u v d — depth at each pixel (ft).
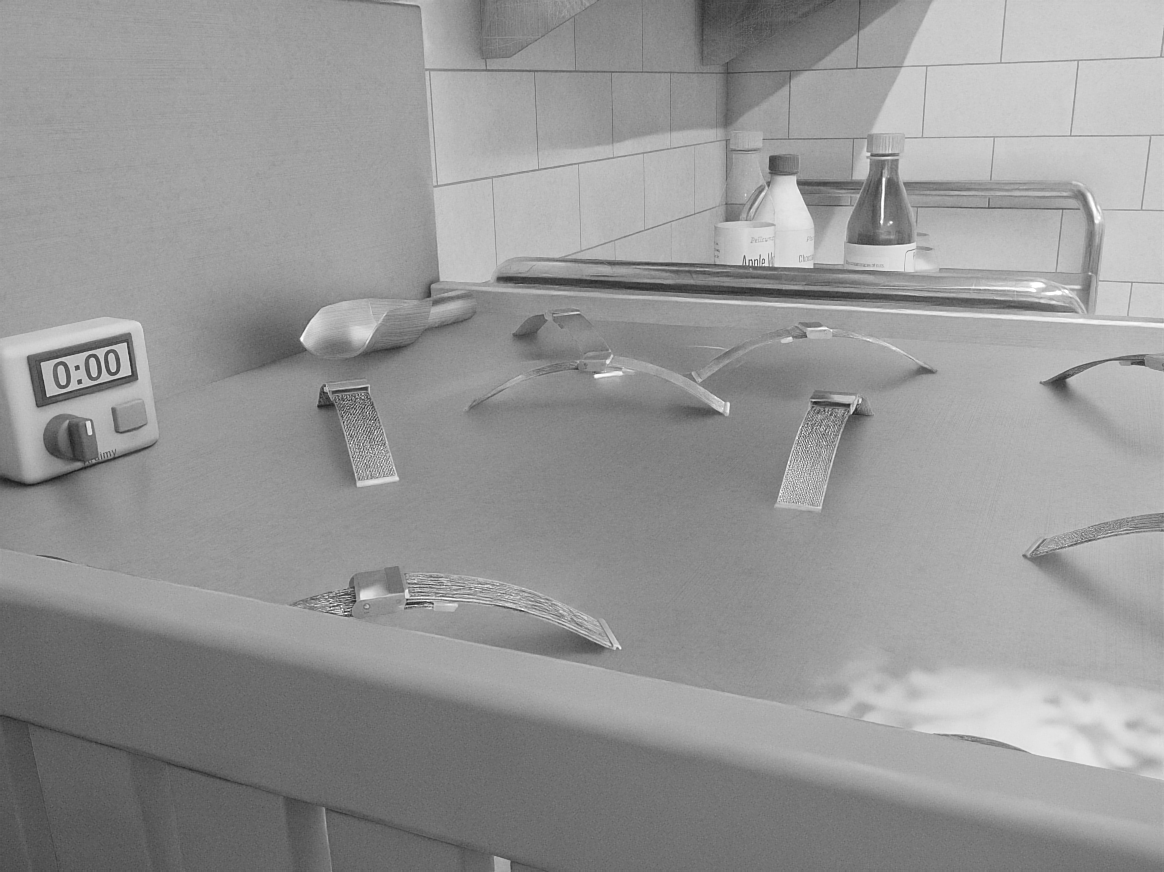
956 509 1.533
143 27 2.089
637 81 4.472
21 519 1.601
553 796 0.477
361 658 0.510
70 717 0.605
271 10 2.399
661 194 4.851
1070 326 2.398
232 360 2.404
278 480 1.733
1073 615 1.220
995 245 5.198
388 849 0.540
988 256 5.226
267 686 0.531
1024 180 4.963
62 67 1.937
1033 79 4.924
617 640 1.195
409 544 1.469
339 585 1.351
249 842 0.583
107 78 2.027
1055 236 5.075
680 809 0.450
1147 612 1.222
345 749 0.522
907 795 0.407
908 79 5.147
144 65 2.101
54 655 0.594
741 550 1.418
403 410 2.101
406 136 2.913
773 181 3.969
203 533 1.528
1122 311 5.047
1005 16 4.898
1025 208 5.095
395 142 2.870
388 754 0.511
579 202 4.092
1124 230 4.946
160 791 0.629
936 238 5.303
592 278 2.968
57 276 1.973
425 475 1.736
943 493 1.594
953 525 1.478
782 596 1.287
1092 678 1.091
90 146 2.008
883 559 1.379
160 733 0.576
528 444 1.874
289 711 0.530
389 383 2.304
